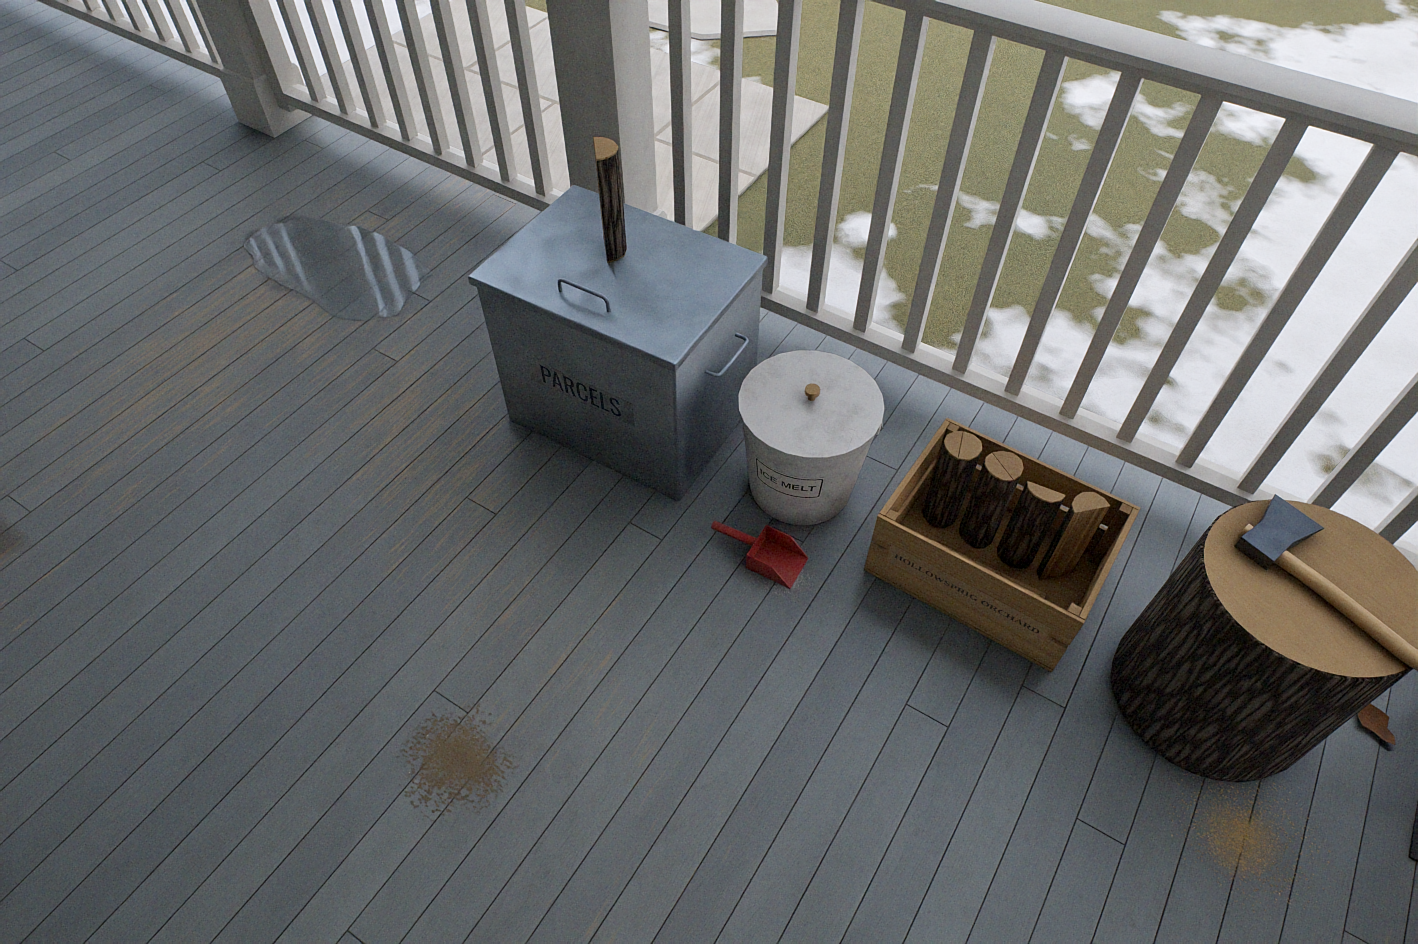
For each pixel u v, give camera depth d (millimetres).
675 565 1881
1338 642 1333
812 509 1889
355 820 1563
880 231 1901
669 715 1682
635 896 1491
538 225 1887
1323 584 1366
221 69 2750
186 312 2340
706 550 1904
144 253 2483
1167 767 1627
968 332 1953
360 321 2323
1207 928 1466
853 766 1625
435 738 1652
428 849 1535
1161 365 1754
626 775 1613
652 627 1793
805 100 2975
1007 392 2005
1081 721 1679
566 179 2703
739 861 1526
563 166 2743
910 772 1619
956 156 1694
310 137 2828
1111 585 1857
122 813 1569
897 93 1673
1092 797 1594
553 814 1571
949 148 1690
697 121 2896
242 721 1672
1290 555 1395
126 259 2467
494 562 1883
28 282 2408
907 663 1748
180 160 2750
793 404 1786
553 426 2035
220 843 1539
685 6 1811
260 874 1509
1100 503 1685
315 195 2647
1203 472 1869
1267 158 1412
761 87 3023
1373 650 1326
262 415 2127
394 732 1659
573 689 1712
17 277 2420
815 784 1605
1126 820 1570
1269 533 1418
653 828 1558
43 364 2224
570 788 1599
